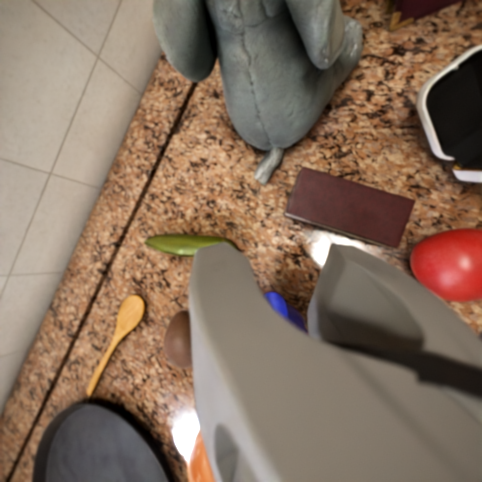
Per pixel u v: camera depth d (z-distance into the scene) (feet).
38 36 0.995
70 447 1.486
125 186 1.471
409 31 0.937
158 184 1.372
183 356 1.027
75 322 1.563
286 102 0.805
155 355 1.301
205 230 1.232
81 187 1.457
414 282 0.307
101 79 1.257
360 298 0.340
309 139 1.059
